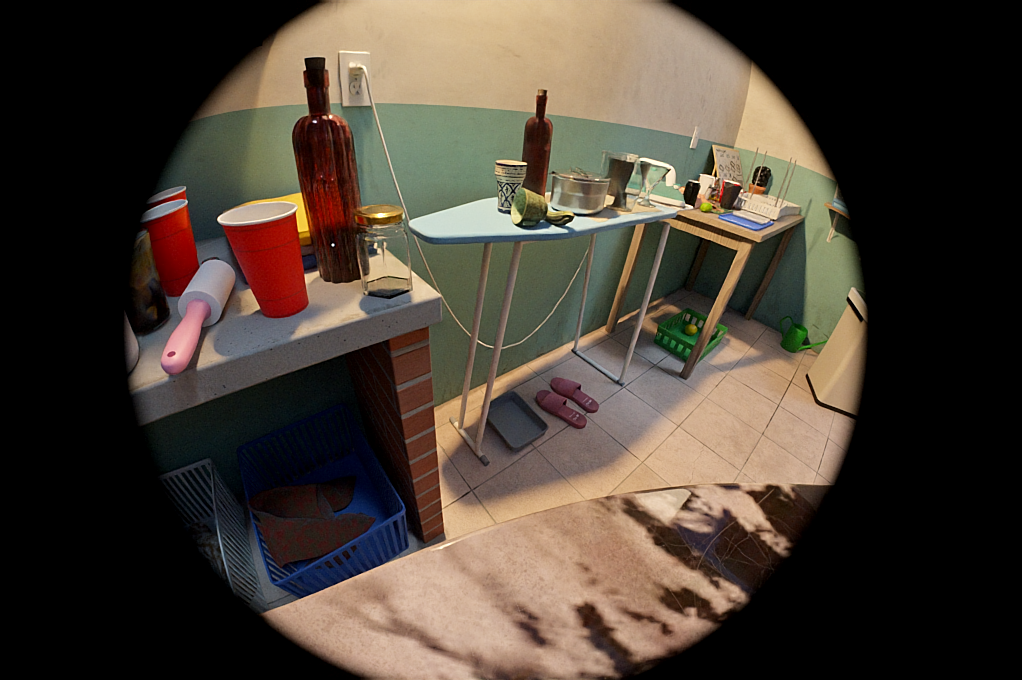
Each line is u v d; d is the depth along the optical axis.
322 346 0.393
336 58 0.601
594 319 1.885
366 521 0.889
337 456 1.153
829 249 1.700
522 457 1.211
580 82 1.005
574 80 0.987
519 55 0.837
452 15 0.683
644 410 1.443
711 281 2.414
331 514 0.868
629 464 1.207
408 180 0.843
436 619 0.234
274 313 0.387
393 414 0.636
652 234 1.819
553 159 1.107
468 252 1.084
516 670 0.205
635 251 1.646
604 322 1.987
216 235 0.630
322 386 0.989
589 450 1.253
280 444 0.947
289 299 0.387
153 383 0.283
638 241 1.615
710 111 1.582
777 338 2.034
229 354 0.330
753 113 1.795
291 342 0.365
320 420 1.008
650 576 0.267
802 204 1.758
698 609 0.238
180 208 0.379
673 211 1.021
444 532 0.966
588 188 0.800
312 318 0.398
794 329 1.849
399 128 0.760
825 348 1.557
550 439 1.286
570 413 1.373
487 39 0.763
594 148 1.199
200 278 0.365
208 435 0.818
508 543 0.290
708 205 1.322
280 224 0.336
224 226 0.317
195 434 0.791
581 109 1.066
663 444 1.290
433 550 0.280
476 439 1.173
